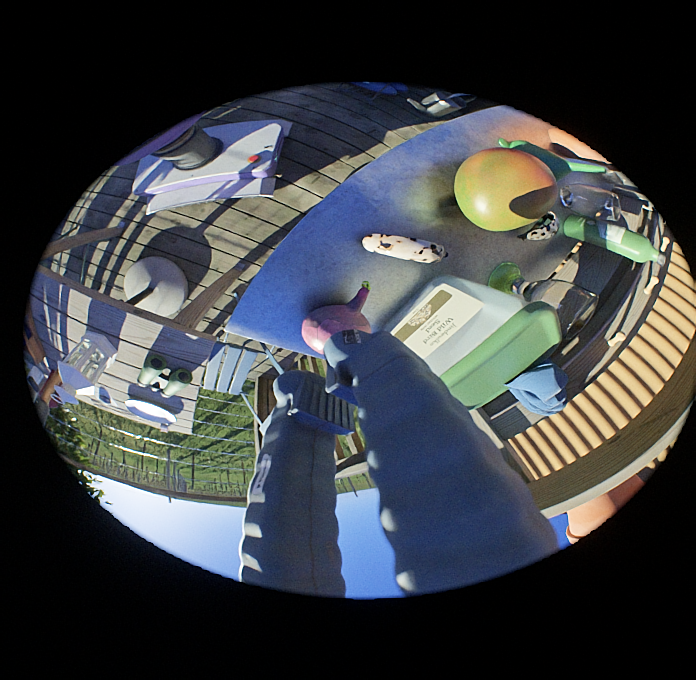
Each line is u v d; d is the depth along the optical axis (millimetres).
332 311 199
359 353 94
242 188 473
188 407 465
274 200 658
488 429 290
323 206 150
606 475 51
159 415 446
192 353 343
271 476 57
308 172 567
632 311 155
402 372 64
